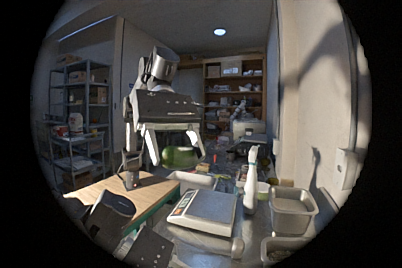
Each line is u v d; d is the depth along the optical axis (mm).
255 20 2714
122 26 2626
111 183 708
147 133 260
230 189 1022
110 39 2544
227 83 4305
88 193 596
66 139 1603
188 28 3116
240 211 572
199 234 456
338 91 499
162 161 230
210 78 4063
